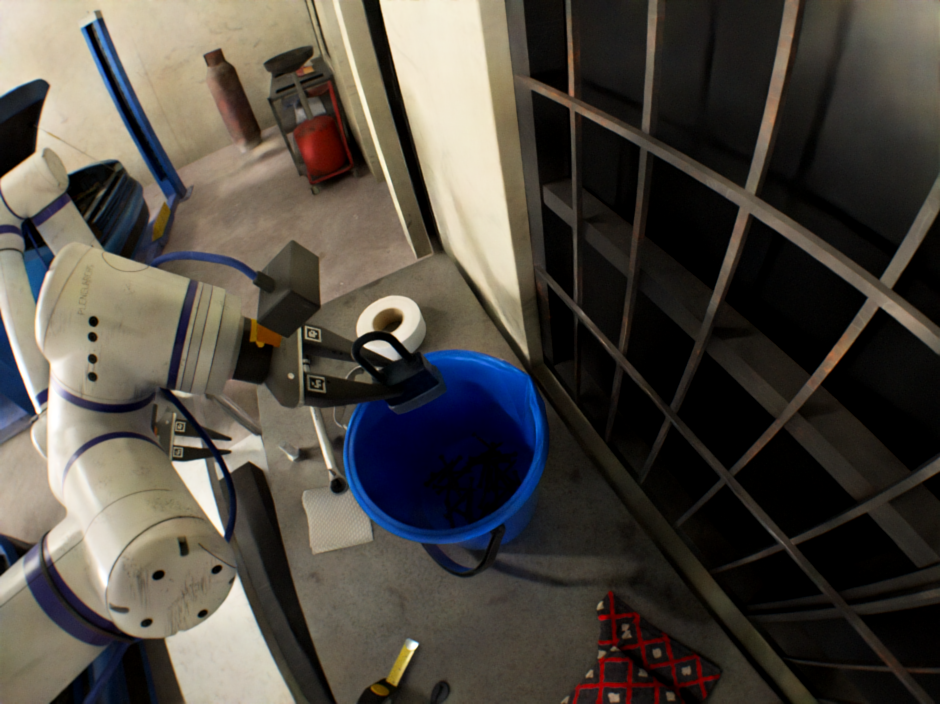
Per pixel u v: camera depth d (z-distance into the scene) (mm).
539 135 503
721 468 399
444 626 507
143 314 231
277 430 772
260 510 1153
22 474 1270
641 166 333
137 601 128
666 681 413
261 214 3028
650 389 481
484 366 576
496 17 423
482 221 749
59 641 91
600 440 782
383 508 449
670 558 608
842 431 272
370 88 1703
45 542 121
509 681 441
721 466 401
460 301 1015
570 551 591
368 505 426
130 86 2651
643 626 484
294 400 321
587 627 498
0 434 1354
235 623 595
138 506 163
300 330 387
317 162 3004
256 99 4293
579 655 466
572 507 646
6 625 73
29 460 1349
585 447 786
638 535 599
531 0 387
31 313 495
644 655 448
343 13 1437
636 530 605
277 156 3856
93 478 163
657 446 537
